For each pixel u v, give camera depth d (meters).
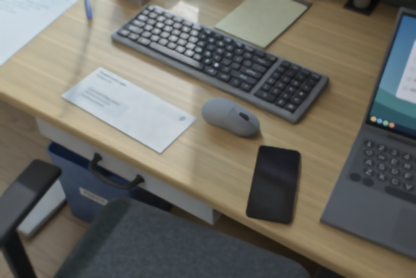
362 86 1.064
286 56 1.124
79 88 1.046
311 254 0.819
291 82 1.034
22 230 1.658
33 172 0.999
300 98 1.012
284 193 0.872
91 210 1.630
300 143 0.958
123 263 1.084
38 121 1.050
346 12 1.235
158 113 1.002
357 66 1.105
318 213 0.857
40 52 1.121
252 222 0.851
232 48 1.101
